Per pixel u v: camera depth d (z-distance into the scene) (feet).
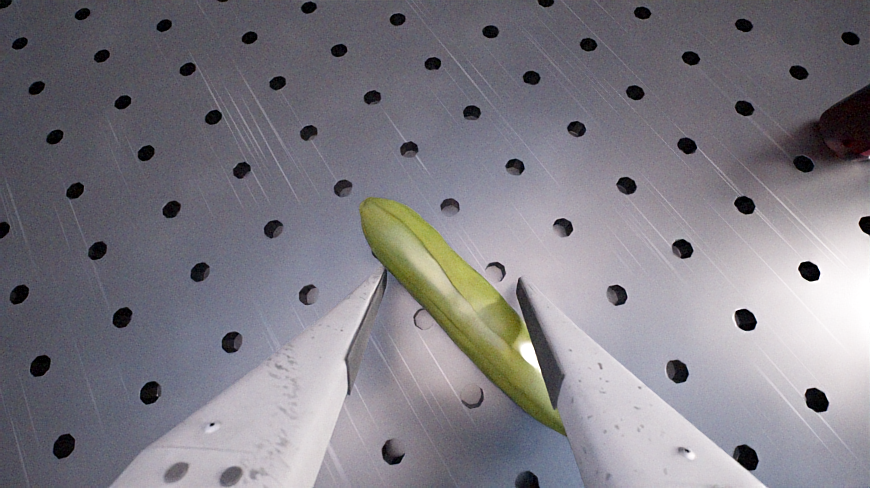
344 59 0.820
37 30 0.877
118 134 0.785
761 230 0.675
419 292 0.557
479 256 0.681
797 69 0.781
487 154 0.740
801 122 0.734
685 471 0.270
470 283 0.555
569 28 0.821
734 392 0.600
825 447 0.574
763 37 0.796
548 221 0.695
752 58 0.781
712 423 0.589
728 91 0.761
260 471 0.252
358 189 0.728
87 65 0.842
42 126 0.798
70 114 0.805
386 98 0.786
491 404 0.609
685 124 0.743
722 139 0.730
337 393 0.352
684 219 0.686
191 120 0.789
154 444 0.269
